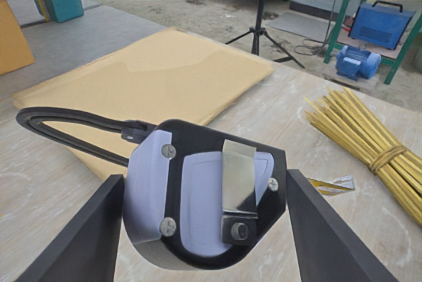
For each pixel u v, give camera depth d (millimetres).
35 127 101
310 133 417
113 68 505
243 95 482
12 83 512
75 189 325
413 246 293
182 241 82
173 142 92
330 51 2164
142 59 535
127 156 350
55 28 698
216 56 558
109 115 407
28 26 713
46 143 377
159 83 476
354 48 1890
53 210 303
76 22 731
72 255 64
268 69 528
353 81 1915
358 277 55
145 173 88
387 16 1934
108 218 88
